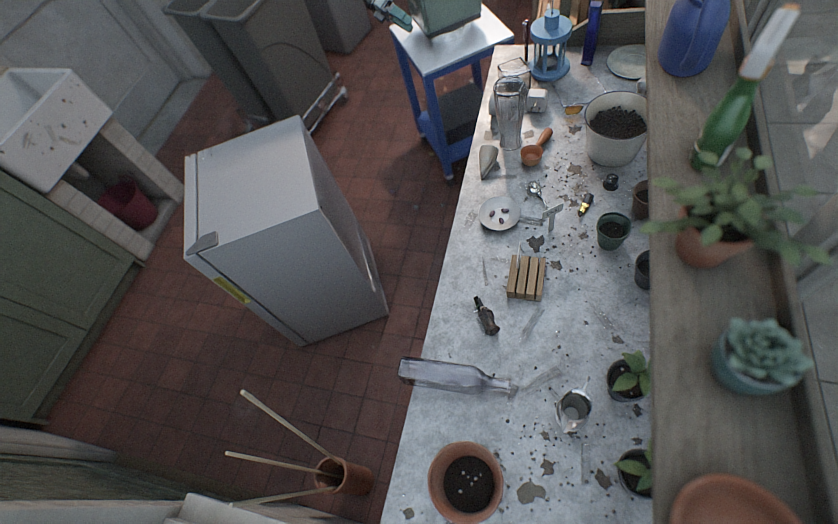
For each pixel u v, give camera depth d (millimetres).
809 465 486
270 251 1430
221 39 2275
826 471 462
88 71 2825
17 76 2127
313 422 1870
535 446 853
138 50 3127
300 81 2489
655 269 646
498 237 1113
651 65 863
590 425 853
